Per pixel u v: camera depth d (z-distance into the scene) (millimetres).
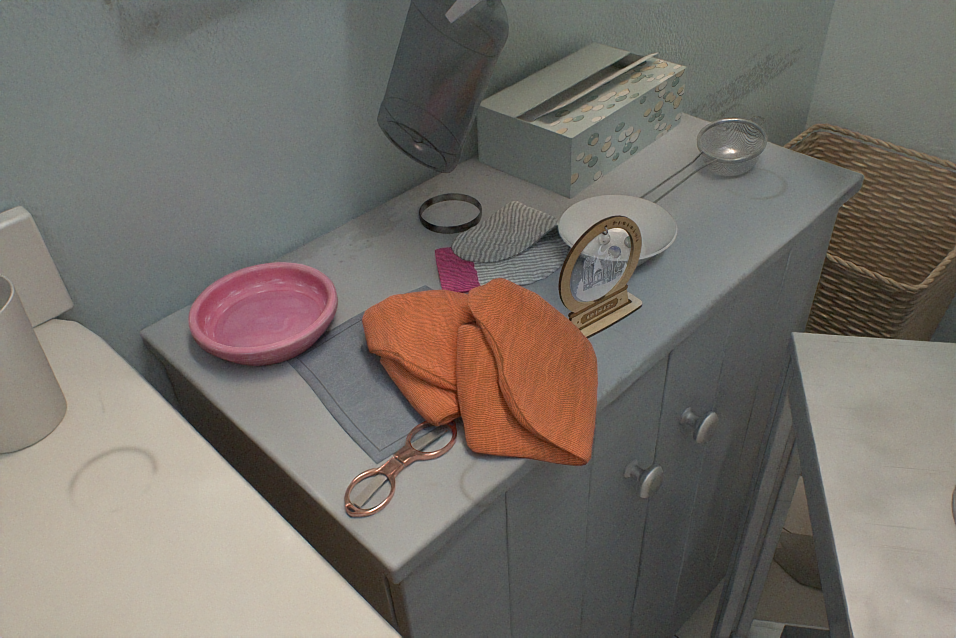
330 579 444
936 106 1428
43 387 522
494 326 585
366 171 836
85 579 451
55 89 587
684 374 769
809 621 1322
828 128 1541
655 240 759
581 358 611
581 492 715
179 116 664
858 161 1529
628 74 912
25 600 442
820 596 1356
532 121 873
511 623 734
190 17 634
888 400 759
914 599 604
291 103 735
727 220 804
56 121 597
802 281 906
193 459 515
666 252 767
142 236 687
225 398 641
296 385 649
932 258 1504
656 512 893
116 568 455
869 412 749
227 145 707
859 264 1611
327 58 742
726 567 1268
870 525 655
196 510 484
